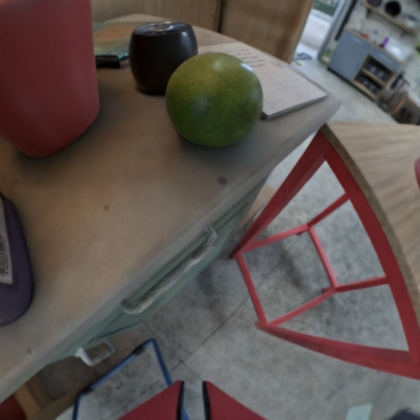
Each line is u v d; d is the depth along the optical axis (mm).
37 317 66
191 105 83
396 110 2045
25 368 53
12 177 96
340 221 1183
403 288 168
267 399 684
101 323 232
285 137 139
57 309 71
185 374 716
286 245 1064
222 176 116
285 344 824
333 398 681
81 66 81
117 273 84
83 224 92
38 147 94
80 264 83
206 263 713
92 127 123
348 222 1188
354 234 1153
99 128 123
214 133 94
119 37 194
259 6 397
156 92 143
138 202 102
